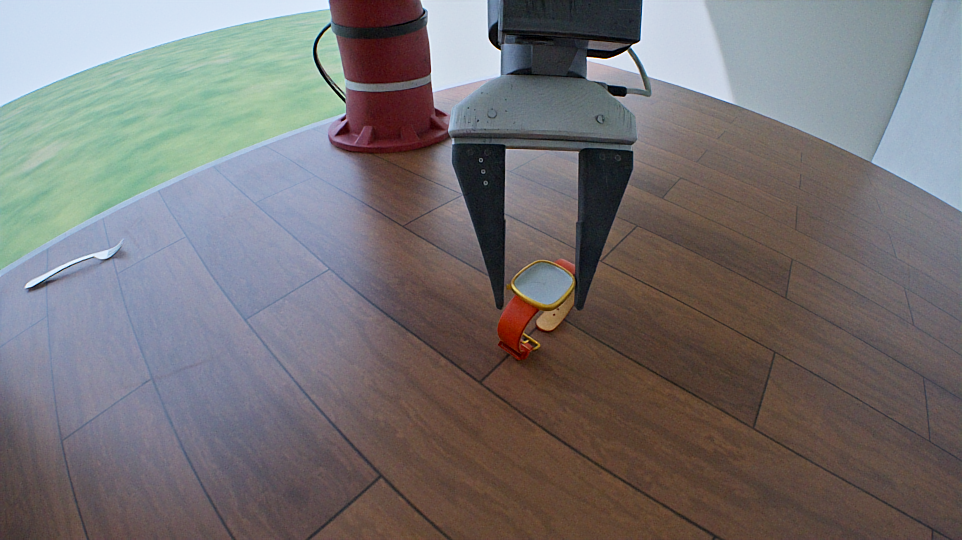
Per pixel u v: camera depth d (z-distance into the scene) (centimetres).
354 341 29.3
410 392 26.3
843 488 20.3
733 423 25.0
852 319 33.7
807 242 44.7
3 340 23.6
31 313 26.9
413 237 39.9
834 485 20.5
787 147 76.0
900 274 41.0
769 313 34.0
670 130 72.5
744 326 32.5
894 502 18.7
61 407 20.6
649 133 69.5
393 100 54.0
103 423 20.7
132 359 25.3
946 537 15.5
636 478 22.1
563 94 24.6
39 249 35.3
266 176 49.3
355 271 35.4
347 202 44.5
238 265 35.1
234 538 17.3
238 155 55.5
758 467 22.3
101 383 23.1
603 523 20.0
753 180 58.1
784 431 24.3
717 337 31.4
